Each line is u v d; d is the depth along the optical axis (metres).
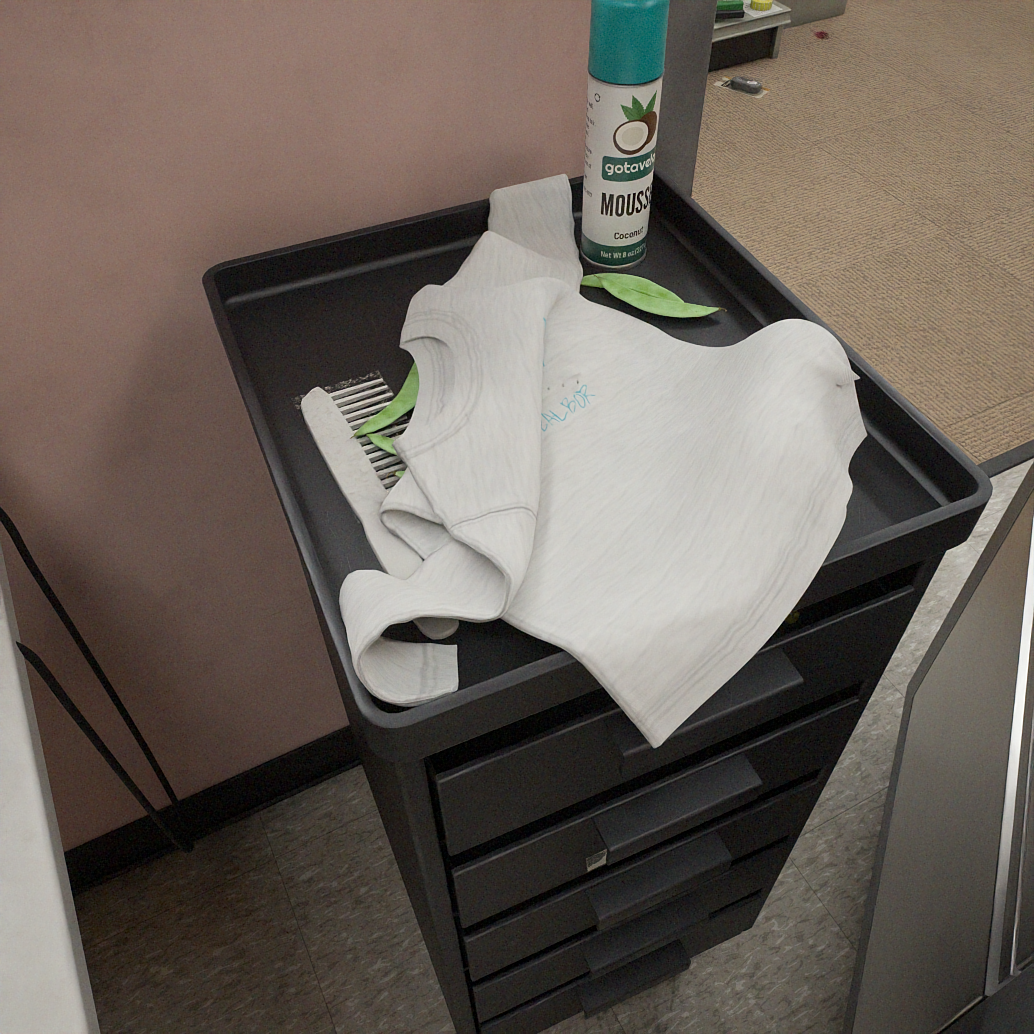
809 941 1.187
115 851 1.220
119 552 0.892
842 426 0.563
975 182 2.388
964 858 0.764
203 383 0.809
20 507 0.806
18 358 0.716
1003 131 2.561
